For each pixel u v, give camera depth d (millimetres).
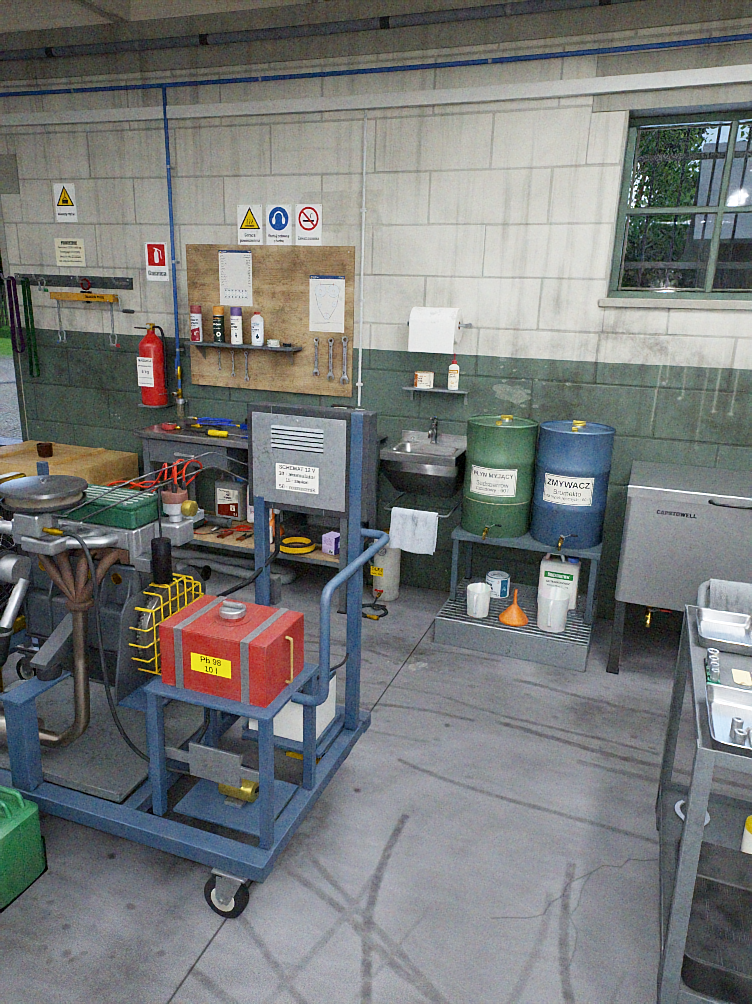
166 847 2002
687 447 3563
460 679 3260
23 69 4338
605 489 3469
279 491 2358
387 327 3944
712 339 3411
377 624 3772
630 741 2851
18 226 4632
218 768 1990
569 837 2339
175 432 3999
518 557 4004
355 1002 1787
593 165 3409
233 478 4392
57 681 2187
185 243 4249
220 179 4075
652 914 2066
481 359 3808
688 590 3132
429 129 3622
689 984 1630
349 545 2313
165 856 2214
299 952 1912
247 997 1792
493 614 3600
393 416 4060
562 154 3442
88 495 2257
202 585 2520
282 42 3770
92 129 4279
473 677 3281
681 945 1562
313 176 3885
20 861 2046
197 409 4502
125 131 4210
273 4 3762
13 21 4308
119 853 2223
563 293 3588
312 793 2180
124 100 4163
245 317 4210
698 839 1490
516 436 3466
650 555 3151
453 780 2587
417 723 2919
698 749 1443
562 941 1970
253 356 4254
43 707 2559
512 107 3469
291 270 4039
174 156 4140
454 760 2697
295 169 3910
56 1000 1779
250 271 4127
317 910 2039
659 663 3465
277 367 4216
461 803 2474
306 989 1815
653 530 3120
